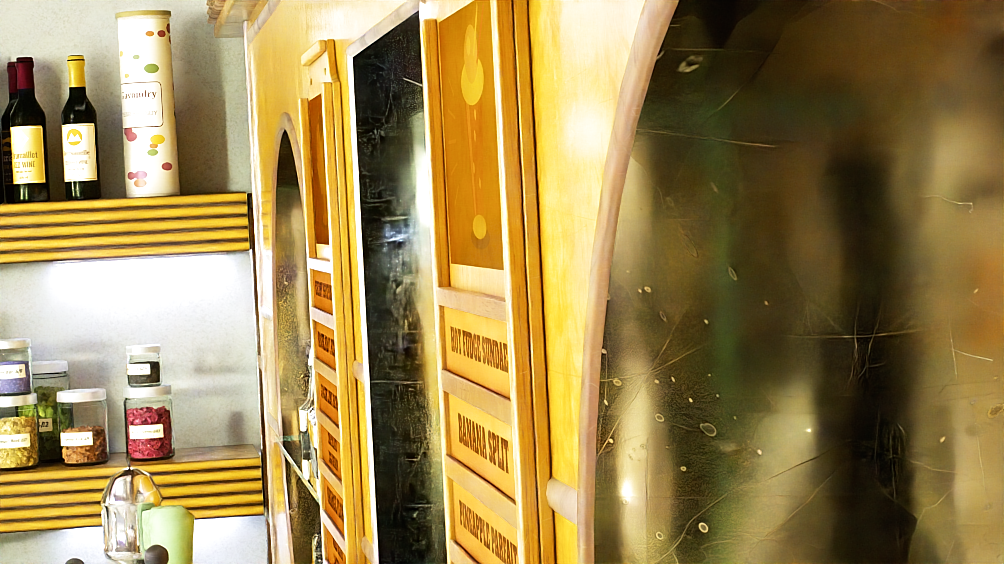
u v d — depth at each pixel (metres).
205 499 4.178
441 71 1.573
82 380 4.388
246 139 4.423
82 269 4.384
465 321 1.488
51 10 4.365
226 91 4.415
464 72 1.470
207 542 4.428
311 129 2.644
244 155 4.423
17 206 4.119
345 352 2.375
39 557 4.383
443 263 1.587
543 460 1.291
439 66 1.585
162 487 4.174
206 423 4.423
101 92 4.382
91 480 4.151
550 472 1.292
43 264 4.373
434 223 1.586
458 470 1.528
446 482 1.591
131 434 4.208
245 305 4.429
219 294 4.421
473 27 1.423
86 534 4.395
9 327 4.366
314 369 2.676
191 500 4.174
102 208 4.149
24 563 4.379
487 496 1.408
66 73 4.372
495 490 1.378
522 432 1.289
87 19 4.375
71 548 4.391
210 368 4.422
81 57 4.197
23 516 4.132
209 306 4.419
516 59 1.284
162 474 4.177
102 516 3.755
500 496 1.358
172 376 4.412
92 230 4.138
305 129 2.668
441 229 1.586
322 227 2.571
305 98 2.668
